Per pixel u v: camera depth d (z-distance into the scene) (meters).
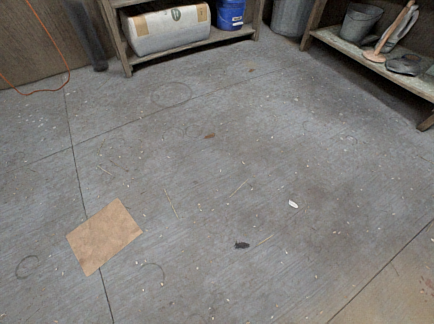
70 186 0.911
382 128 1.153
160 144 1.058
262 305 0.660
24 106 1.240
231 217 0.844
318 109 1.233
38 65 1.333
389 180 0.945
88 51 1.309
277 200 0.888
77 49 1.390
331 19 1.774
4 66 1.249
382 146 1.071
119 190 0.906
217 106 1.227
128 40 1.391
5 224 0.801
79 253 0.743
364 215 0.843
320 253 0.757
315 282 0.698
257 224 0.827
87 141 1.068
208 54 1.587
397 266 0.726
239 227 0.820
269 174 0.963
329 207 0.867
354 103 1.280
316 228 0.815
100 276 0.702
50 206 0.851
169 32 1.330
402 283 0.694
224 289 0.690
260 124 1.146
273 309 0.652
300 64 1.535
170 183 0.931
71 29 1.289
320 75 1.456
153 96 1.280
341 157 1.024
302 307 0.654
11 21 1.132
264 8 1.923
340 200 0.886
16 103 1.257
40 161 0.990
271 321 0.632
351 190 0.914
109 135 1.093
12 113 1.200
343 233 0.800
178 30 1.351
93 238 0.779
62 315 0.631
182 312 0.646
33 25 1.184
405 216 0.839
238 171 0.971
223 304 0.662
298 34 1.812
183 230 0.811
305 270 0.723
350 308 0.651
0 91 1.330
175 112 1.195
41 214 0.829
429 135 1.126
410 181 0.943
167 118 1.166
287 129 1.129
